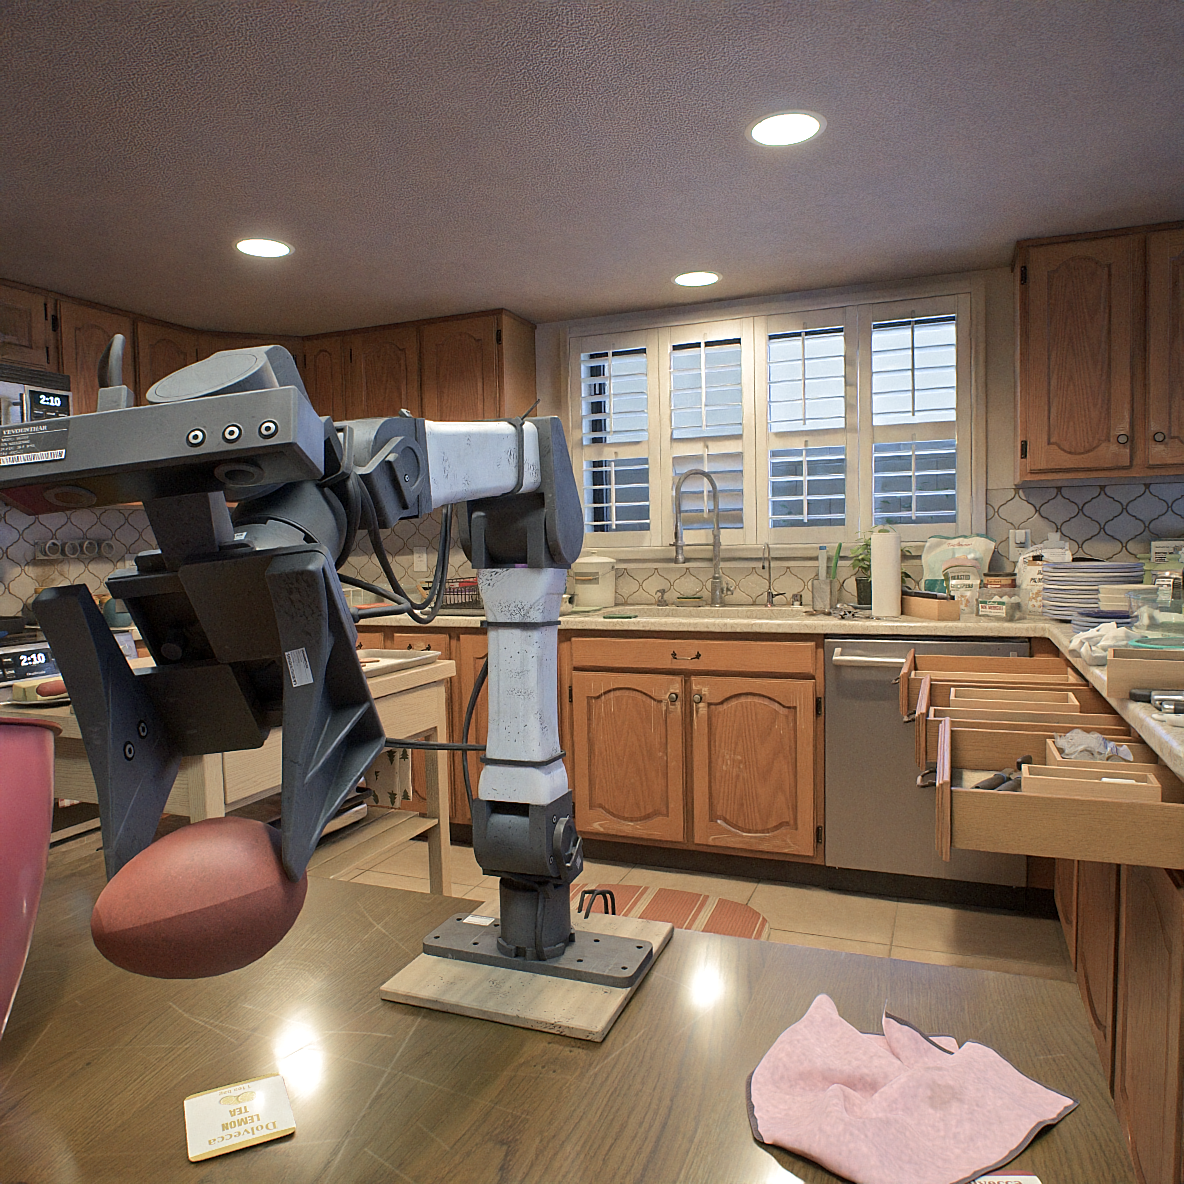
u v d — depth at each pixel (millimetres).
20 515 3342
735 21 1600
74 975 776
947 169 2275
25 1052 655
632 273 3129
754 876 3069
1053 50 1708
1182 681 1372
